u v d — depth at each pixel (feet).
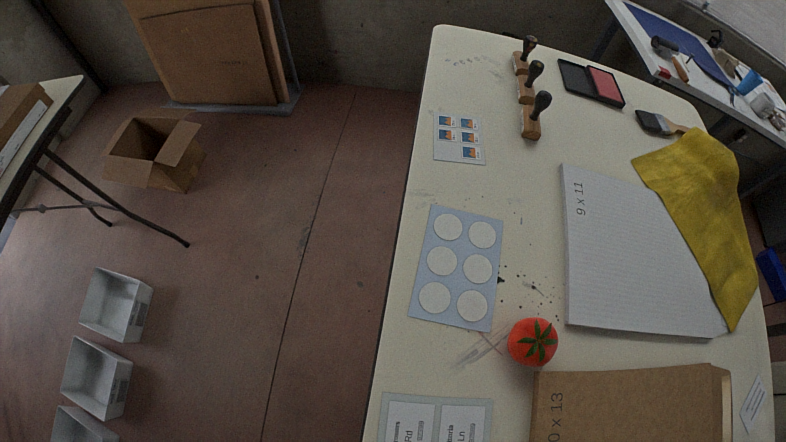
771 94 2.513
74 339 3.043
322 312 3.886
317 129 5.147
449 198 1.327
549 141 1.504
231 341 3.648
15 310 3.365
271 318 3.815
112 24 4.180
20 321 3.302
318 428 3.272
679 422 0.869
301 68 5.393
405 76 5.294
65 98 1.660
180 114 4.087
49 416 2.752
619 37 3.530
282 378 3.503
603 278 1.160
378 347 1.067
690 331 1.053
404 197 1.325
